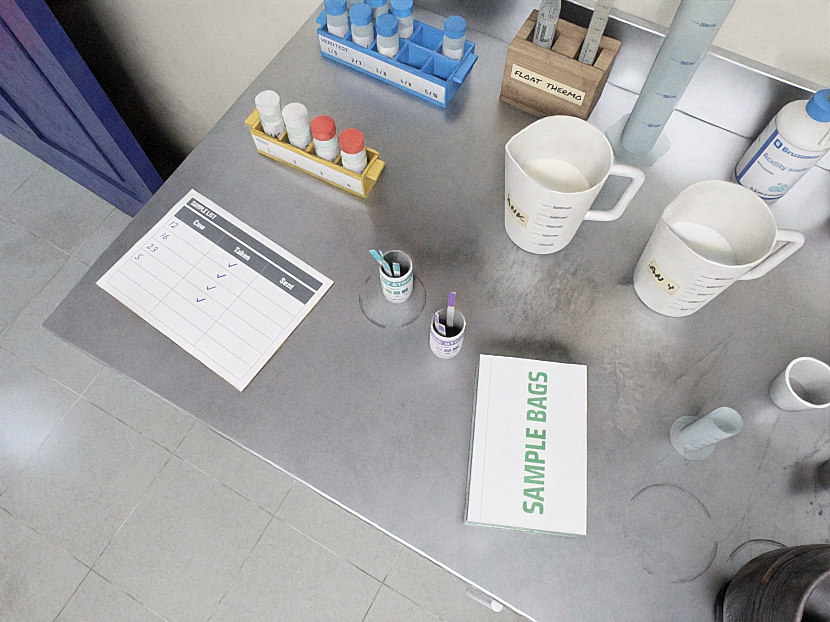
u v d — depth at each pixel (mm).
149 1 1151
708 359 606
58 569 1352
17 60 1147
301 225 669
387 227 668
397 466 563
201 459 1450
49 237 1699
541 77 676
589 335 617
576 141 594
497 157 707
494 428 527
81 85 1063
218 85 1285
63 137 1432
